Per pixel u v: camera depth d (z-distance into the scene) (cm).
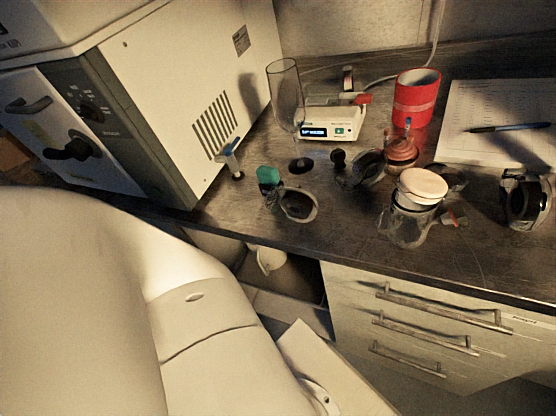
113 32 36.2
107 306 9.0
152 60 42.1
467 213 41.8
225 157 56.8
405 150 46.4
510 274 34.8
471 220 40.9
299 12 72.0
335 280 57.1
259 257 82.3
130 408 7.4
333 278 56.8
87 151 48.9
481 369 63.2
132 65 39.3
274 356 15.9
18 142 98.5
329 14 69.6
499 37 58.9
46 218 10.2
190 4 46.9
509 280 34.4
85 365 7.1
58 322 7.4
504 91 55.6
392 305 55.5
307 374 39.3
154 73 42.7
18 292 7.5
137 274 13.1
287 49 80.8
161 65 43.7
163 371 13.8
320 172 56.1
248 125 69.7
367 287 53.7
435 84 50.5
